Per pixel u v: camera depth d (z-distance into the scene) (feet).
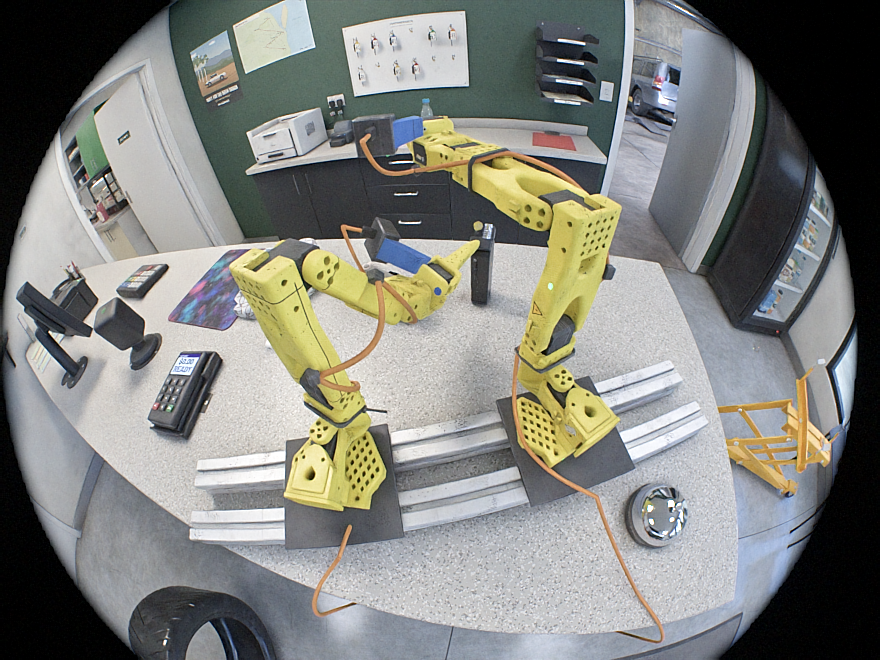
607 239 0.639
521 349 1.000
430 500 1.009
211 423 1.406
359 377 1.527
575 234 0.581
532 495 0.961
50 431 2.913
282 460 1.133
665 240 7.360
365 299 0.771
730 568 0.687
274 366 1.620
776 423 3.560
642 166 11.539
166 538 3.448
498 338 1.607
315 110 5.048
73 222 3.208
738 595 1.983
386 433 1.164
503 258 2.048
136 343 1.677
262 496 1.157
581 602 0.801
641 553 0.867
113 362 1.798
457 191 5.131
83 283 2.254
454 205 5.368
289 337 0.614
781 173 2.751
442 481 1.169
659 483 0.945
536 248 2.102
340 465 0.923
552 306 0.735
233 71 4.545
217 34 3.657
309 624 2.840
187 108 5.169
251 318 1.897
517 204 0.670
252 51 4.191
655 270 1.877
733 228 4.852
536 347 0.873
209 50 3.972
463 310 1.759
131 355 1.734
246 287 0.564
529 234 5.505
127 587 2.643
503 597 0.861
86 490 3.620
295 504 0.998
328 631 2.791
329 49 4.276
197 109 5.265
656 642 0.635
